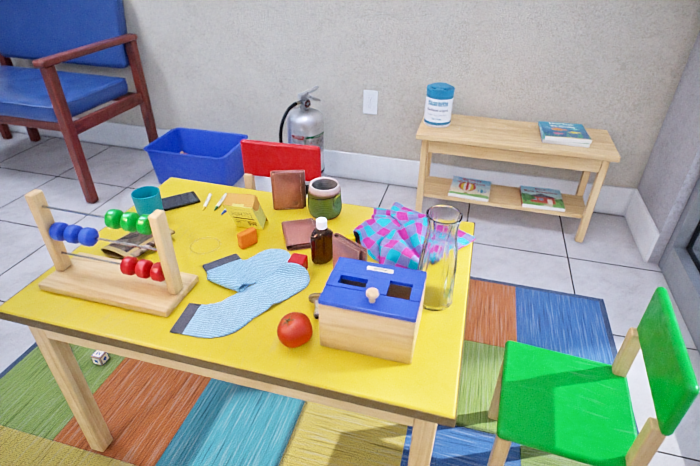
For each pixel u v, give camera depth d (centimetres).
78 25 232.6
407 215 114.4
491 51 202.6
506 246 201.2
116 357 145.3
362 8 206.6
